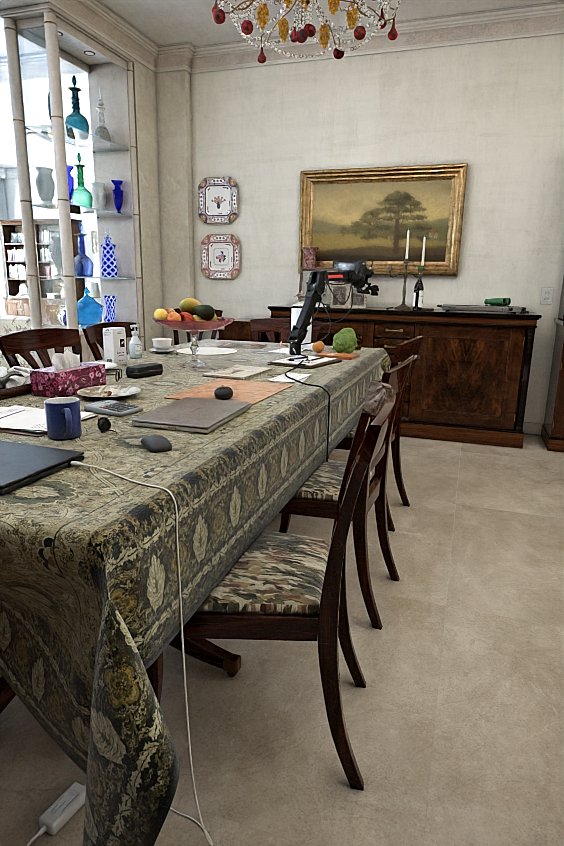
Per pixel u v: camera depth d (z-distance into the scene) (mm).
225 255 4970
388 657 1763
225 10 3940
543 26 3853
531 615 2003
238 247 4897
